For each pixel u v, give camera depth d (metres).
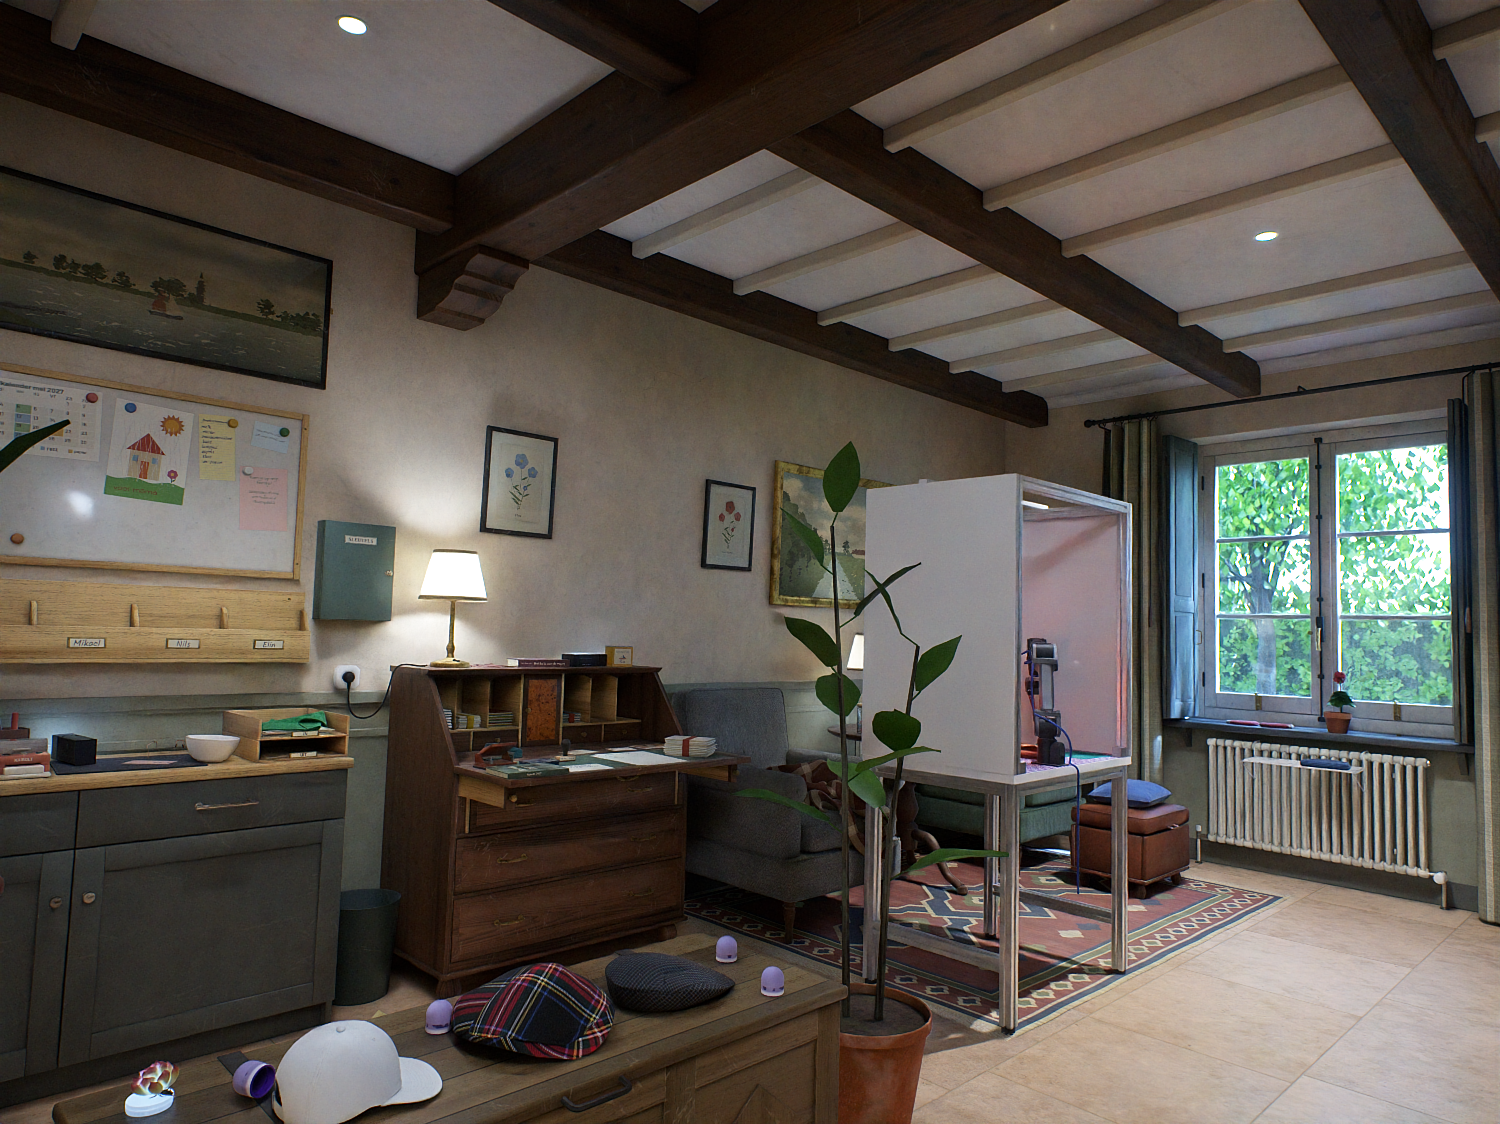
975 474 6.244
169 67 2.770
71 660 2.754
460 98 2.891
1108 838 4.635
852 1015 2.369
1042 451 6.307
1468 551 4.574
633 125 2.633
